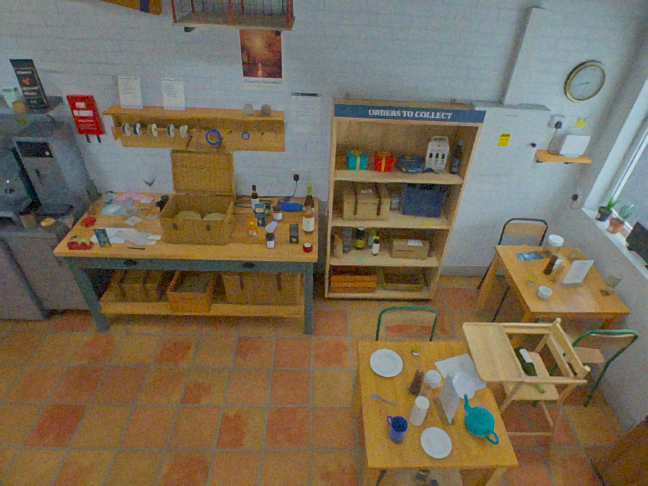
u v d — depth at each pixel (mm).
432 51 2645
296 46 2606
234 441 2529
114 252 2635
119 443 2478
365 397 2022
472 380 2115
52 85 2709
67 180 2839
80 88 2728
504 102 2819
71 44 2554
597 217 3064
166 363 2960
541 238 3365
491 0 2466
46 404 2650
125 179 3175
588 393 2930
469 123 2556
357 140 3004
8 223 2762
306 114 2887
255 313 3124
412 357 2232
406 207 3117
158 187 3229
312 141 3020
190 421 2617
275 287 3080
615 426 2729
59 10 2432
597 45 2640
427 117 2523
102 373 2861
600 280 2841
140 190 3241
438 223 3105
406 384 2093
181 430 2566
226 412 2681
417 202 3074
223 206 2915
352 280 3445
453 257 3778
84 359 2945
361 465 2453
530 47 2594
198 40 2566
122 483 2295
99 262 2717
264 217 2896
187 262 2782
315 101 2830
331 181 2794
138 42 2561
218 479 2345
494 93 2828
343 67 2695
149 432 2543
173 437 2527
